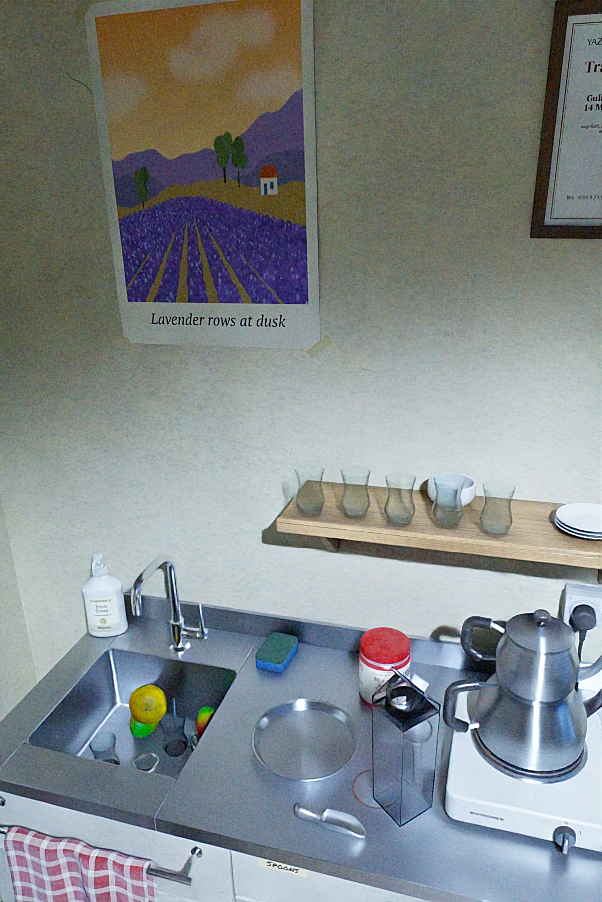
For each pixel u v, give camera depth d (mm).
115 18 1206
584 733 1115
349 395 1331
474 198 1146
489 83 1082
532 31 1042
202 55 1187
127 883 1151
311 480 1414
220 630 1614
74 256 1396
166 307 1372
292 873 1115
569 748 1093
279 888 1137
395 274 1226
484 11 1051
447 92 1103
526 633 1094
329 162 1192
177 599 1505
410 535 1174
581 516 1194
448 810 1104
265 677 1454
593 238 1104
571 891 998
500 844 1072
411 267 1214
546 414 1236
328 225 1230
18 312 1482
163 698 1449
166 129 1251
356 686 1420
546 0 1024
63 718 1414
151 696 1435
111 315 1419
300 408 1371
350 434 1359
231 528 1519
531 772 1108
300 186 1216
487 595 1397
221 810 1144
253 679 1449
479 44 1068
